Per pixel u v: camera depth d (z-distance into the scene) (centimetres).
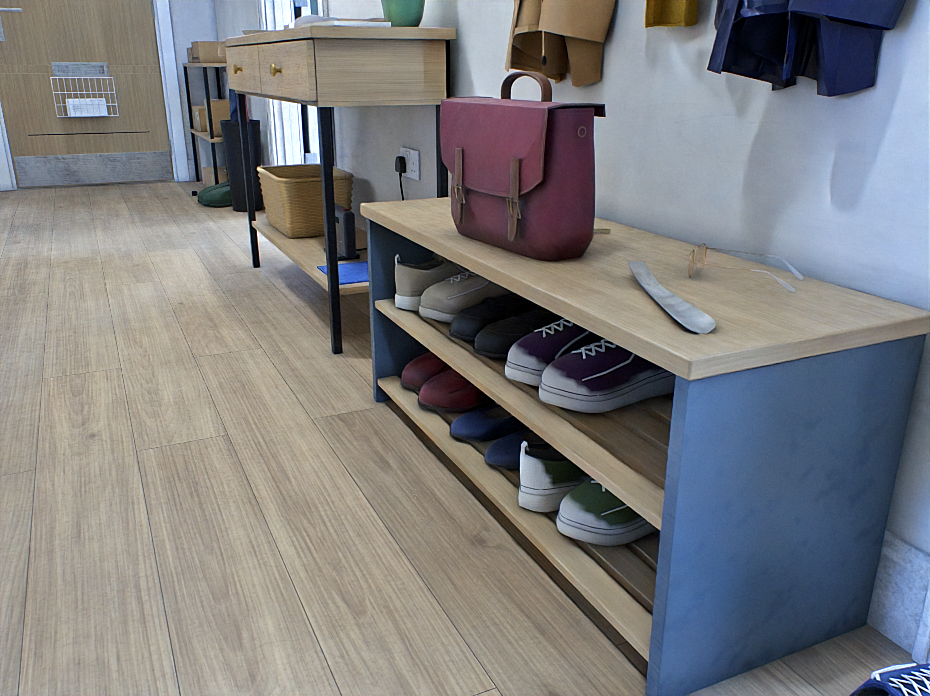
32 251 332.3
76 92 483.2
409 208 164.6
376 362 180.4
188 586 119.2
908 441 103.1
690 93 129.9
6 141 483.3
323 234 273.7
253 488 146.6
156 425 172.3
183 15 502.4
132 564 124.5
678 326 90.2
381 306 171.7
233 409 180.2
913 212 98.0
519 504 128.0
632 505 95.7
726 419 86.4
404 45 196.3
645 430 113.0
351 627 110.4
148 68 503.4
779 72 109.5
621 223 151.7
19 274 296.0
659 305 98.1
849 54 99.6
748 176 121.2
